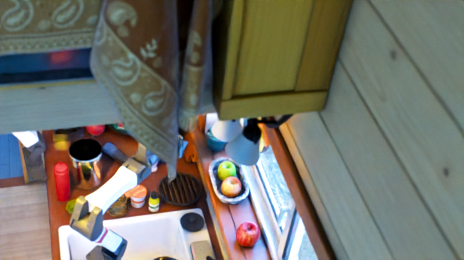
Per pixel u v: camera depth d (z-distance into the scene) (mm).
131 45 1145
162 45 1161
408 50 1074
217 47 1328
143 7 1111
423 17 1022
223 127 1726
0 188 3801
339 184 1395
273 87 1362
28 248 3528
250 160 1560
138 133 1225
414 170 1094
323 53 1321
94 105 1494
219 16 1288
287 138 1681
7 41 1220
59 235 2484
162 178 2726
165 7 1134
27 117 1471
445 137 998
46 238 3584
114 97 1222
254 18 1225
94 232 2079
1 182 3826
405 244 1149
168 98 1227
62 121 1504
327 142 1434
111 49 1170
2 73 1270
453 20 948
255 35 1254
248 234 2190
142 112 1206
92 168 2585
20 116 1464
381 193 1215
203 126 2594
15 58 1253
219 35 1303
